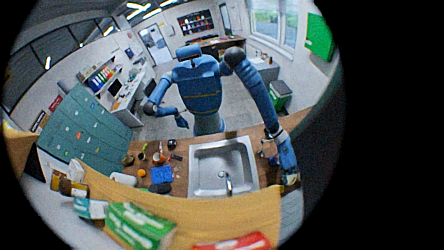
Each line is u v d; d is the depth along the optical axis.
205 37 3.557
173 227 0.096
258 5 0.784
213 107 1.005
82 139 1.092
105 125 1.607
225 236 0.064
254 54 1.676
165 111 0.835
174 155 0.750
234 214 0.093
